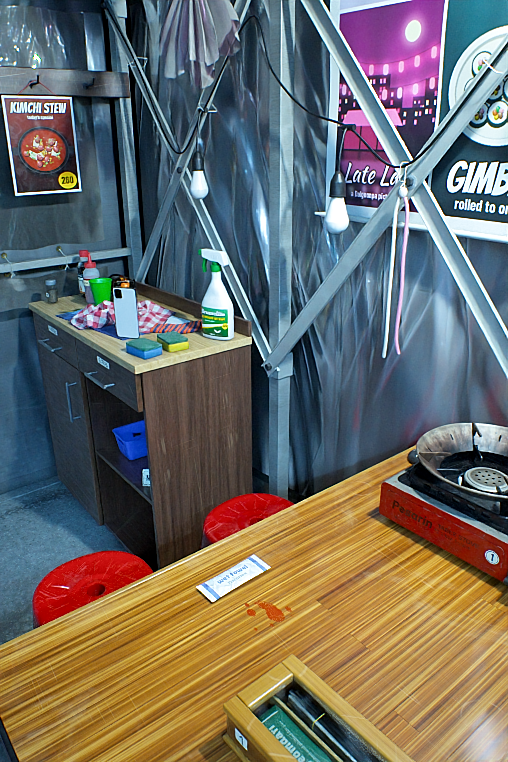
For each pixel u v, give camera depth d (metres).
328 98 1.857
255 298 2.428
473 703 0.740
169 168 4.109
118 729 0.714
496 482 1.050
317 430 2.314
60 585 1.353
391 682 0.773
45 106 2.005
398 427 1.945
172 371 1.657
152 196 4.093
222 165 4.369
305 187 2.039
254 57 2.080
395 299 1.824
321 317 2.137
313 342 2.206
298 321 1.670
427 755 0.676
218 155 4.322
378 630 0.859
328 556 1.018
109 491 2.168
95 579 1.373
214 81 1.707
